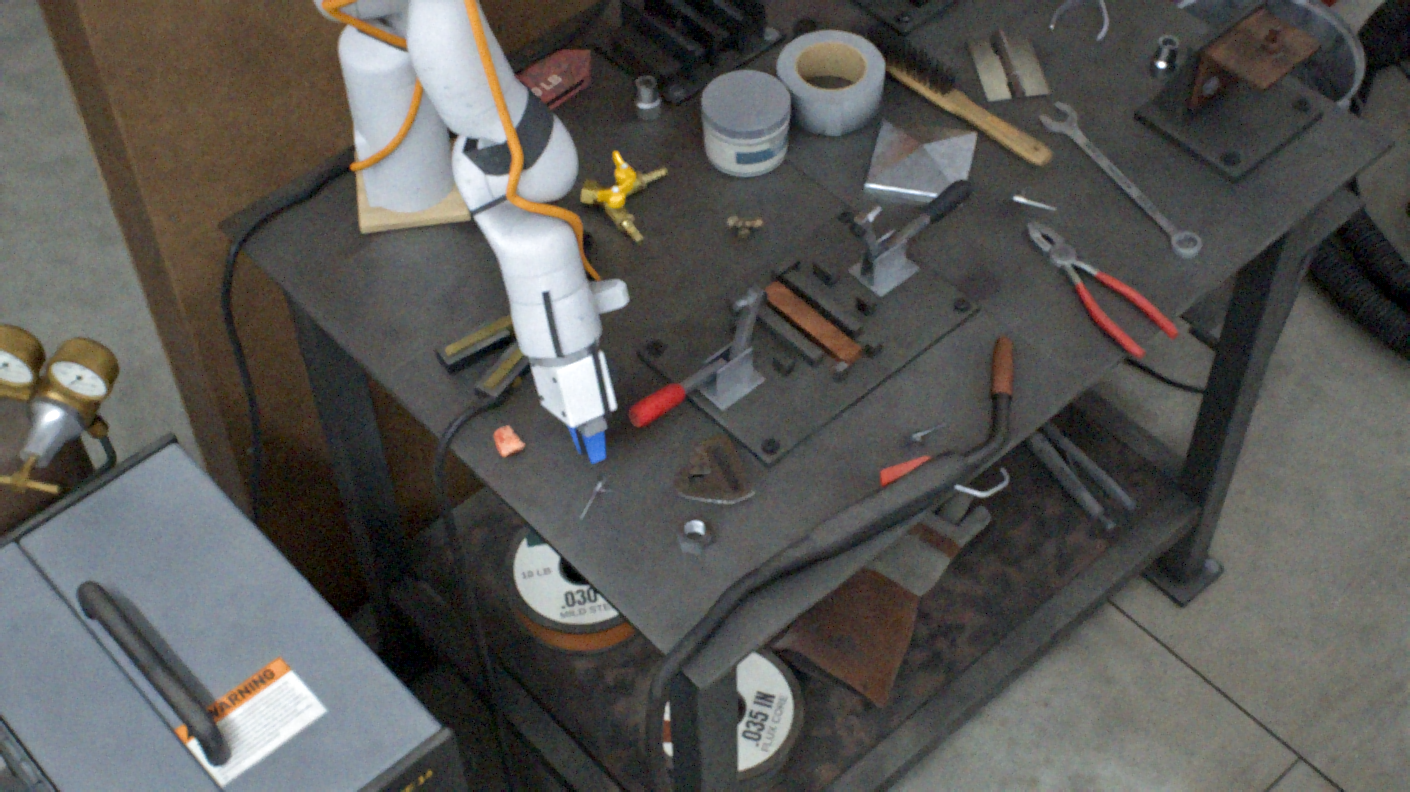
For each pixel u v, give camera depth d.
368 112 1.970
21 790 2.064
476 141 1.679
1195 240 2.040
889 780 2.406
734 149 2.083
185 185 2.079
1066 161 2.125
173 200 2.080
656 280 2.027
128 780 1.683
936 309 1.986
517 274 1.721
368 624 2.773
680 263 2.041
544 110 1.666
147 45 1.934
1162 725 2.656
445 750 1.711
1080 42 2.243
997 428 1.874
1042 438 2.680
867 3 2.275
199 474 1.884
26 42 3.546
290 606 1.790
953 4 2.283
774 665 2.424
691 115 2.178
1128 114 2.169
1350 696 2.680
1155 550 2.604
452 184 2.093
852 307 1.990
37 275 3.194
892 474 1.843
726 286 2.020
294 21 2.048
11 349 1.773
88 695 1.736
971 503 2.638
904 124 2.145
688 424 1.910
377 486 2.418
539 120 1.654
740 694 2.399
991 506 2.634
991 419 1.909
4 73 3.496
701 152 2.142
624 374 1.950
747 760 2.343
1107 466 2.673
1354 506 2.875
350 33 1.946
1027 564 2.576
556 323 1.736
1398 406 2.988
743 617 1.773
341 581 2.716
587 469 1.878
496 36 2.276
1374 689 2.686
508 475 1.875
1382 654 2.720
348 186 2.117
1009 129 2.136
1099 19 2.267
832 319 1.972
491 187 1.683
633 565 1.809
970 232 2.062
